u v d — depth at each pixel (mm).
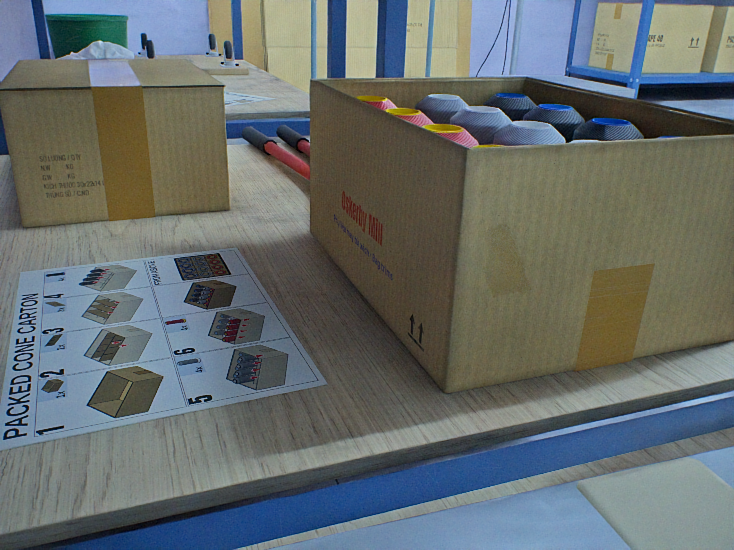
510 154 359
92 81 677
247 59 2661
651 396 419
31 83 652
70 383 410
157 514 322
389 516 314
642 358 461
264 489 339
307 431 373
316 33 2425
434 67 2693
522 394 414
